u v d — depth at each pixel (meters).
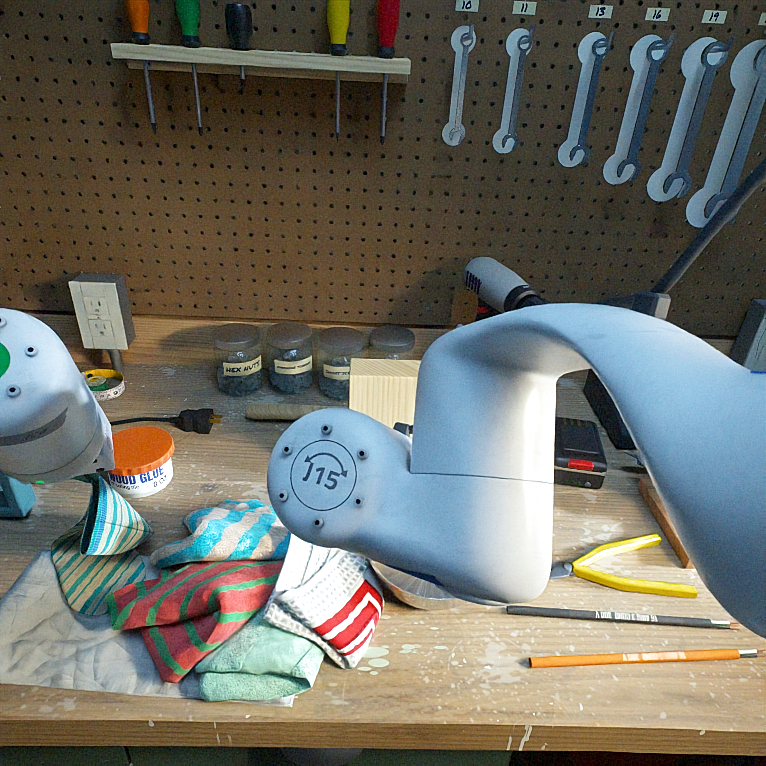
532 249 0.952
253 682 0.539
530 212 0.921
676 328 0.228
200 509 0.703
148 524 0.723
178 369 1.045
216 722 0.528
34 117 0.844
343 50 0.766
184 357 1.051
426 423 0.300
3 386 0.303
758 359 0.991
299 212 0.917
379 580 0.646
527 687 0.566
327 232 0.934
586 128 0.824
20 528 0.709
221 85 0.825
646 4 0.783
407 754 0.662
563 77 0.825
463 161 0.881
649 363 0.203
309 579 0.606
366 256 0.955
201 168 0.882
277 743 0.547
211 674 0.540
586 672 0.582
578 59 0.814
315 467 0.302
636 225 0.934
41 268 0.959
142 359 1.052
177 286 0.977
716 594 0.175
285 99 0.835
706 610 0.653
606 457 0.883
